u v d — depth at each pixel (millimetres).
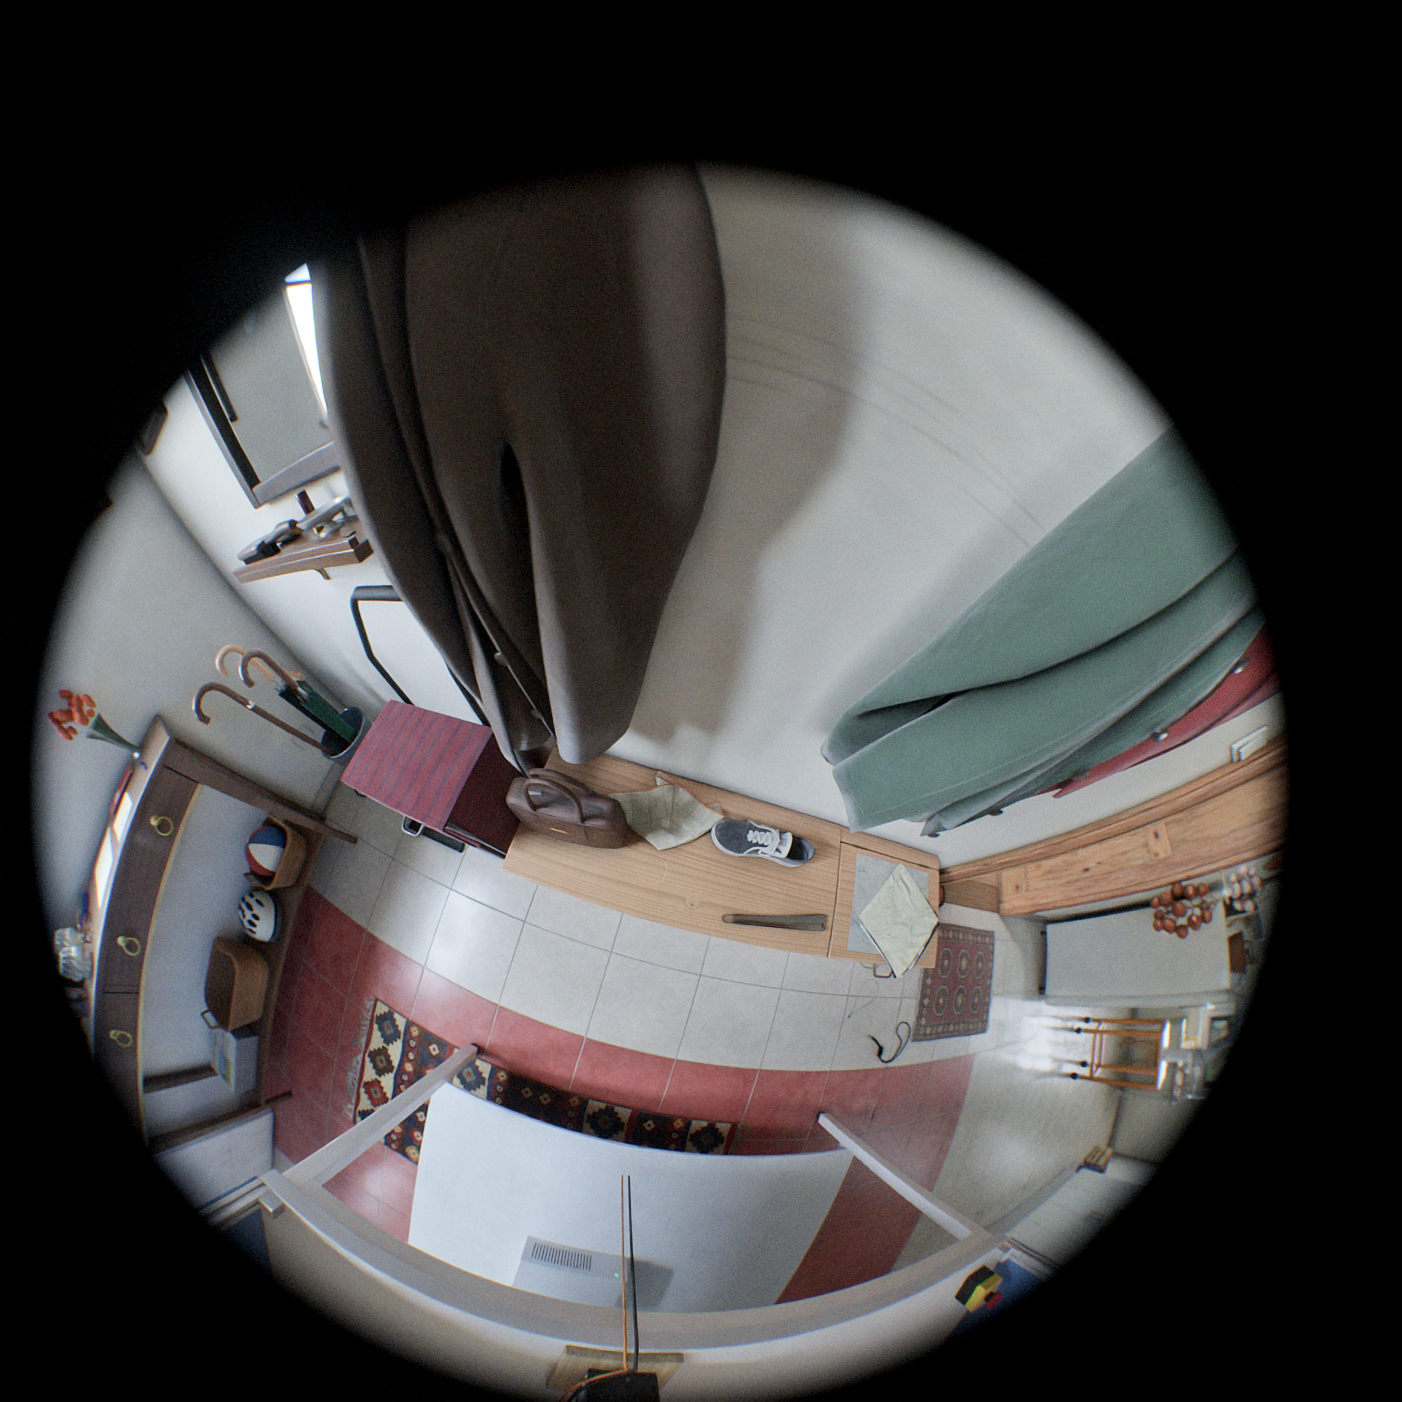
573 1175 477
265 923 556
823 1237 437
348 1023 690
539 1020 856
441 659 561
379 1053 672
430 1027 771
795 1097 791
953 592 205
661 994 940
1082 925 806
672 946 1012
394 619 460
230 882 529
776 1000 955
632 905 632
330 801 1034
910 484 143
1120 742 91
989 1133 576
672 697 512
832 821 759
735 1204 452
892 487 153
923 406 84
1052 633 97
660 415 118
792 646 351
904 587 228
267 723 650
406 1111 360
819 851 721
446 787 478
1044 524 98
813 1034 902
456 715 801
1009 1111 614
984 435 76
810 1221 395
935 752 226
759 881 678
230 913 514
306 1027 618
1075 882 727
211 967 365
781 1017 929
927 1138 642
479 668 289
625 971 961
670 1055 851
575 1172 483
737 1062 851
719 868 682
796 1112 762
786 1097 792
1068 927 900
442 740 512
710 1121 742
